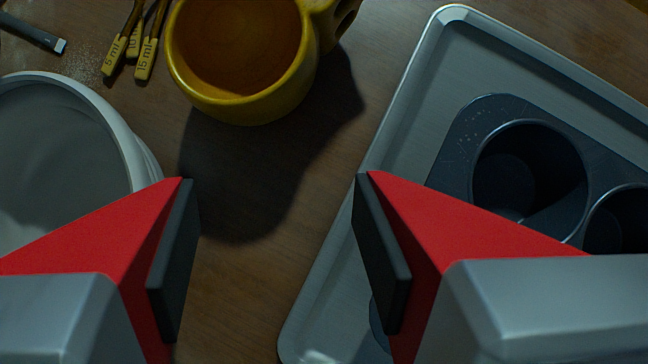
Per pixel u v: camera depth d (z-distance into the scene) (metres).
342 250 0.283
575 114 0.245
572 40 0.237
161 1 0.272
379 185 0.060
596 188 0.206
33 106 0.230
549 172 0.237
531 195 0.258
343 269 0.291
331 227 0.279
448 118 0.262
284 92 0.211
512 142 0.237
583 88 0.234
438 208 0.052
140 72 0.287
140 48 0.287
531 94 0.249
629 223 0.238
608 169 0.203
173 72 0.212
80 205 0.311
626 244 0.245
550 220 0.236
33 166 0.294
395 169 0.274
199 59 0.251
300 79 0.211
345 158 0.280
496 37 0.238
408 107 0.258
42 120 0.255
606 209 0.248
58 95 0.216
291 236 0.295
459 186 0.221
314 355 0.303
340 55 0.268
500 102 0.209
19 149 0.272
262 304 0.307
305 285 0.288
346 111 0.275
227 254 0.305
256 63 0.267
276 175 0.290
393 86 0.266
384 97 0.268
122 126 0.202
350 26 0.264
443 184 0.222
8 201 0.290
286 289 0.302
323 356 0.303
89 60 0.299
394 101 0.257
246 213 0.298
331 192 0.286
